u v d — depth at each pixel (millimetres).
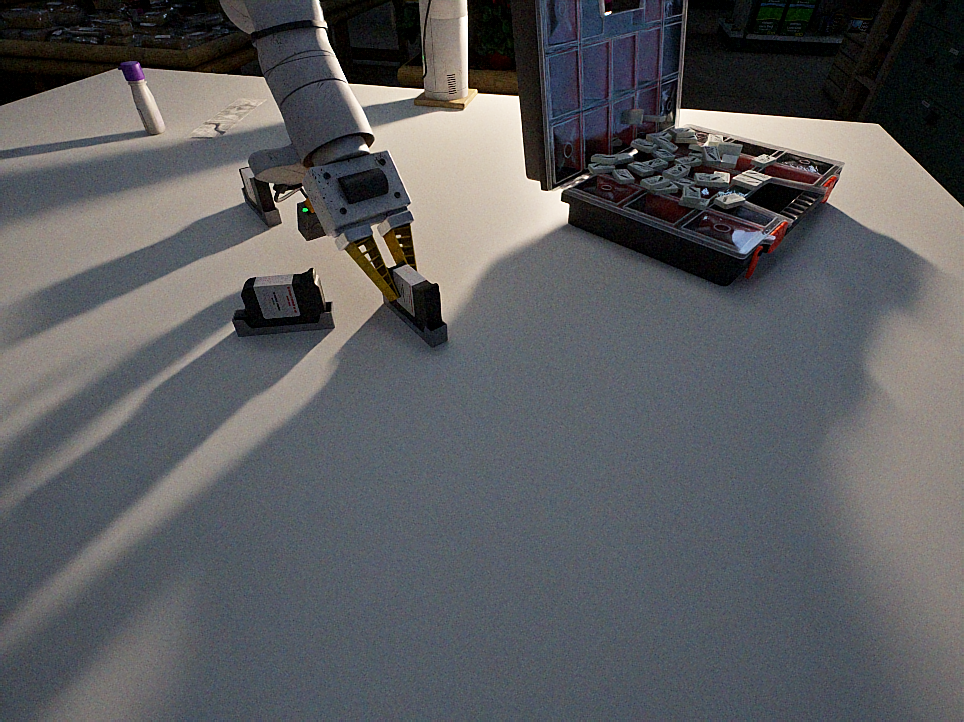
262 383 457
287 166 482
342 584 325
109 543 344
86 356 482
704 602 318
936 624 309
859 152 885
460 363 479
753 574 331
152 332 509
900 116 2854
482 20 1838
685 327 521
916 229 680
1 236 649
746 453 404
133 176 789
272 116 1006
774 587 325
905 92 2840
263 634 302
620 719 272
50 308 537
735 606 316
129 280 577
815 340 507
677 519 360
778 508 367
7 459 394
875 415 434
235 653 295
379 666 290
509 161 844
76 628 304
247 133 933
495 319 529
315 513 362
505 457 399
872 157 868
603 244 645
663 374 470
